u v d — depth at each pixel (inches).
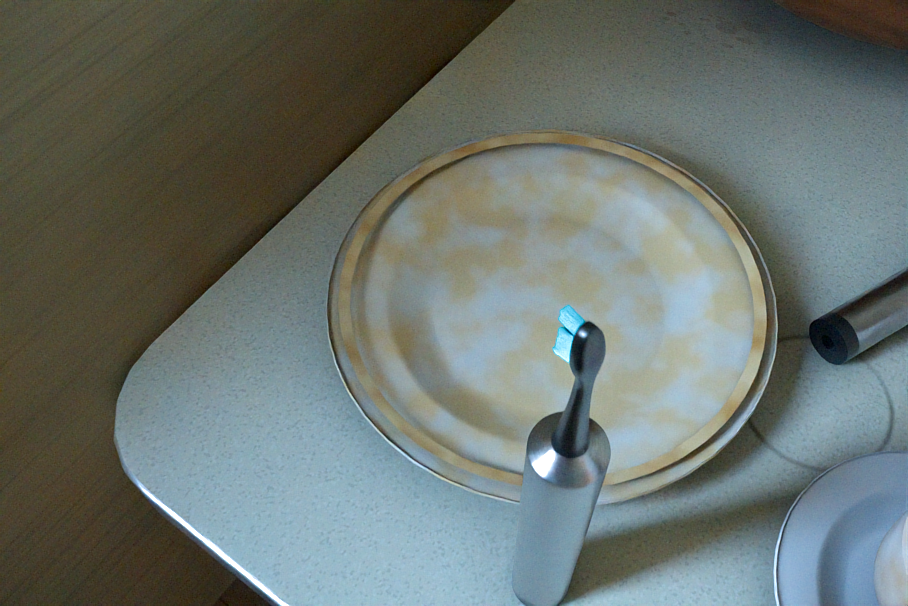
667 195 16.42
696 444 13.40
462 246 16.42
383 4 29.28
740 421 13.75
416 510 13.81
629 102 18.70
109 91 21.47
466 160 16.99
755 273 15.15
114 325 26.07
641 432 13.80
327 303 15.13
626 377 14.81
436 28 32.89
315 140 30.00
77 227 22.86
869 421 14.46
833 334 14.60
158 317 27.66
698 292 15.41
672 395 14.26
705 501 13.77
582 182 16.77
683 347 14.96
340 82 29.50
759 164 17.65
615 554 13.34
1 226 20.76
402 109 18.74
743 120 18.34
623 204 16.55
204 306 16.05
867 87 18.83
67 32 19.59
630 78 19.11
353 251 15.62
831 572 12.81
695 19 20.17
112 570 32.95
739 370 14.31
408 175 16.56
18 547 27.43
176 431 14.66
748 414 13.81
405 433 13.62
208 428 14.68
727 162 17.70
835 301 15.79
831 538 12.94
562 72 19.26
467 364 15.02
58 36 19.44
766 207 17.03
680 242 15.95
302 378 15.17
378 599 13.05
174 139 24.25
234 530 13.69
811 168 17.56
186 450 14.46
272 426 14.67
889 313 14.67
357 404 14.03
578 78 19.15
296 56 26.86
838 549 12.99
